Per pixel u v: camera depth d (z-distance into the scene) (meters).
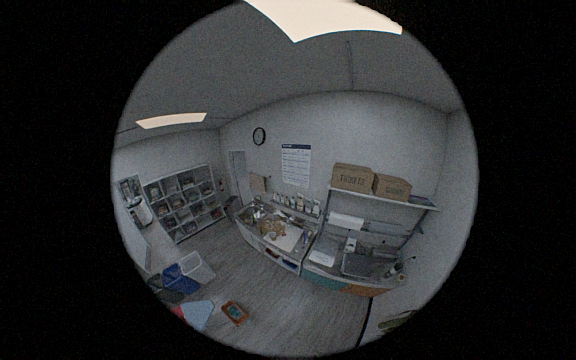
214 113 1.125
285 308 0.635
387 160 0.713
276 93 0.897
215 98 0.701
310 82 0.666
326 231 1.336
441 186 0.307
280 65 0.431
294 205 1.415
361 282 0.553
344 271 0.666
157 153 0.868
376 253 0.754
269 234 1.171
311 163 1.164
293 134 1.169
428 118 0.302
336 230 1.240
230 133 1.949
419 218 0.548
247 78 0.532
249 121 1.505
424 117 0.332
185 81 0.241
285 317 0.481
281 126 1.219
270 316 0.473
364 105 0.671
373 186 0.761
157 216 0.758
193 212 1.814
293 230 1.378
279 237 1.241
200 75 0.280
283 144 1.281
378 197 0.645
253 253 1.626
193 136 1.665
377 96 0.563
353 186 0.751
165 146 1.035
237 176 2.588
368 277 0.542
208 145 2.124
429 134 0.350
